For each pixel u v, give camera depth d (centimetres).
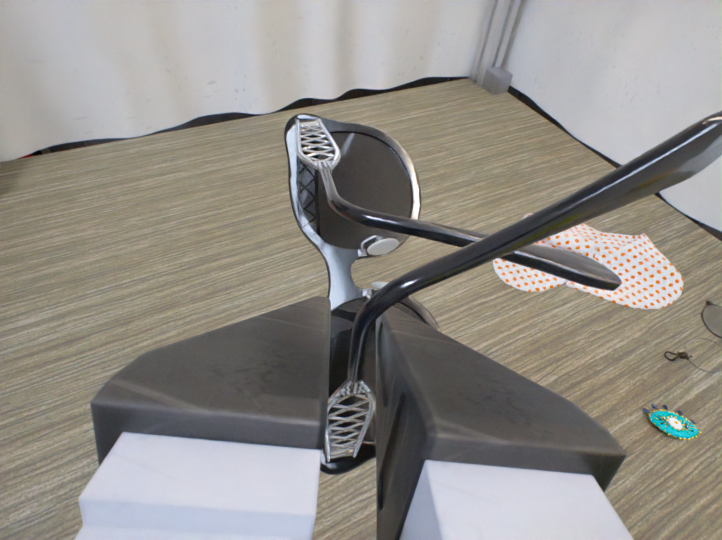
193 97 62.2
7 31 46.6
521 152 64.7
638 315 44.6
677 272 47.4
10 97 50.8
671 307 45.7
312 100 92.7
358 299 15.1
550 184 59.6
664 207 57.9
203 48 57.9
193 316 40.5
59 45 49.2
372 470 32.3
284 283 44.0
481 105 74.2
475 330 41.8
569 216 5.3
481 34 74.6
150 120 59.7
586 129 66.7
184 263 44.8
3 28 46.3
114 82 53.8
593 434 5.2
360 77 73.6
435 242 49.9
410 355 7.1
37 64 49.9
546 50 71.3
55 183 51.9
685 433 35.5
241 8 54.7
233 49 58.8
